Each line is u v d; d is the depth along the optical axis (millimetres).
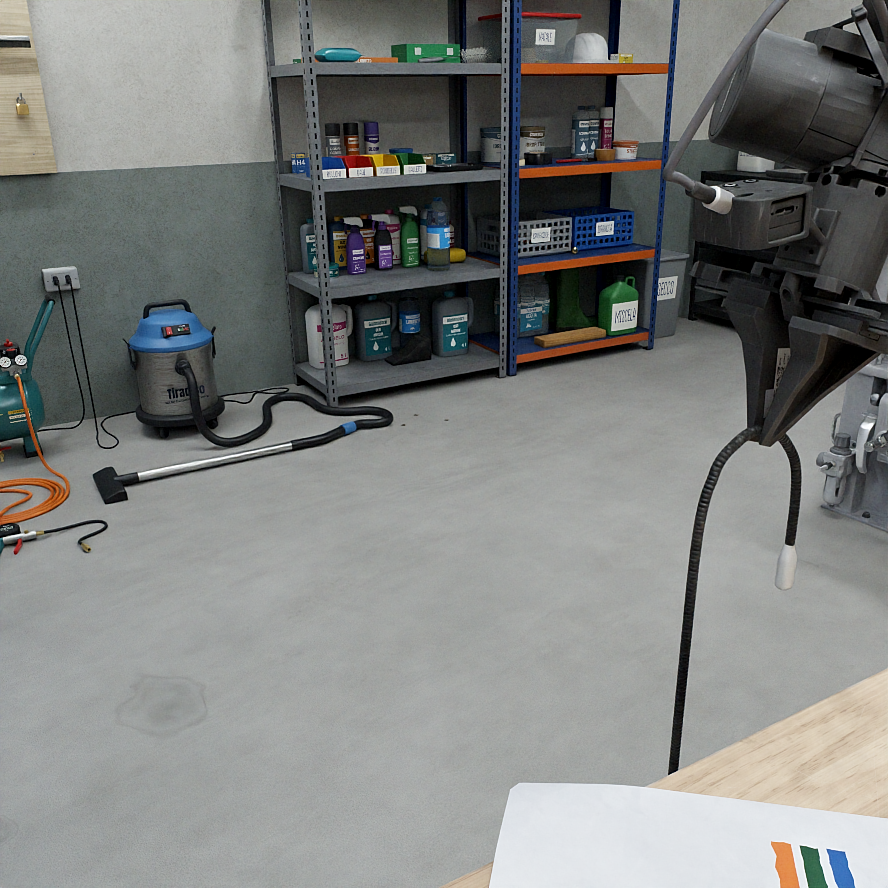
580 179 4514
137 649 2126
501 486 2978
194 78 3449
